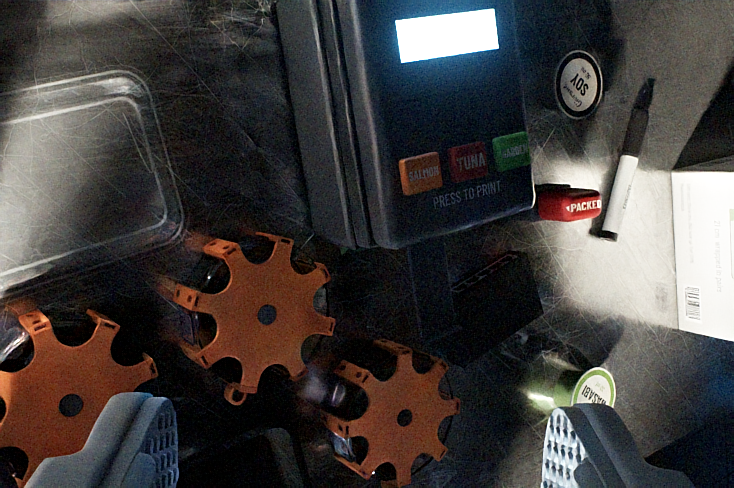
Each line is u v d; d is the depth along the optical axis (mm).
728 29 854
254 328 541
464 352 665
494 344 683
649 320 831
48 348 469
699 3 824
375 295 640
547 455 150
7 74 479
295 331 559
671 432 870
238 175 566
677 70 815
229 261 527
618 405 817
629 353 819
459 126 521
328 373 624
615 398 814
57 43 493
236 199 567
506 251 712
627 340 815
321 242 609
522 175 555
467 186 530
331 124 533
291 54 555
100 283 522
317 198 575
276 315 550
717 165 814
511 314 690
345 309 626
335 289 620
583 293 772
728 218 779
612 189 774
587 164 758
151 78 526
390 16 484
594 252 775
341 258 620
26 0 481
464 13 513
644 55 786
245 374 541
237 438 562
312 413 619
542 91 702
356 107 498
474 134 529
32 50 486
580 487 122
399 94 493
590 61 700
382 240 511
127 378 497
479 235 694
